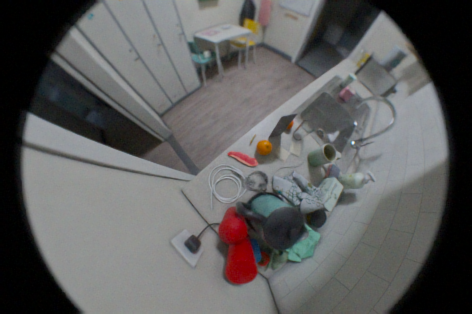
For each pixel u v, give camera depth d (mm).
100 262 65
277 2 951
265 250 416
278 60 1911
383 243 146
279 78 1764
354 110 580
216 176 487
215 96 1662
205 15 913
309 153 492
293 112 550
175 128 1550
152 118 1071
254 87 1701
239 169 492
